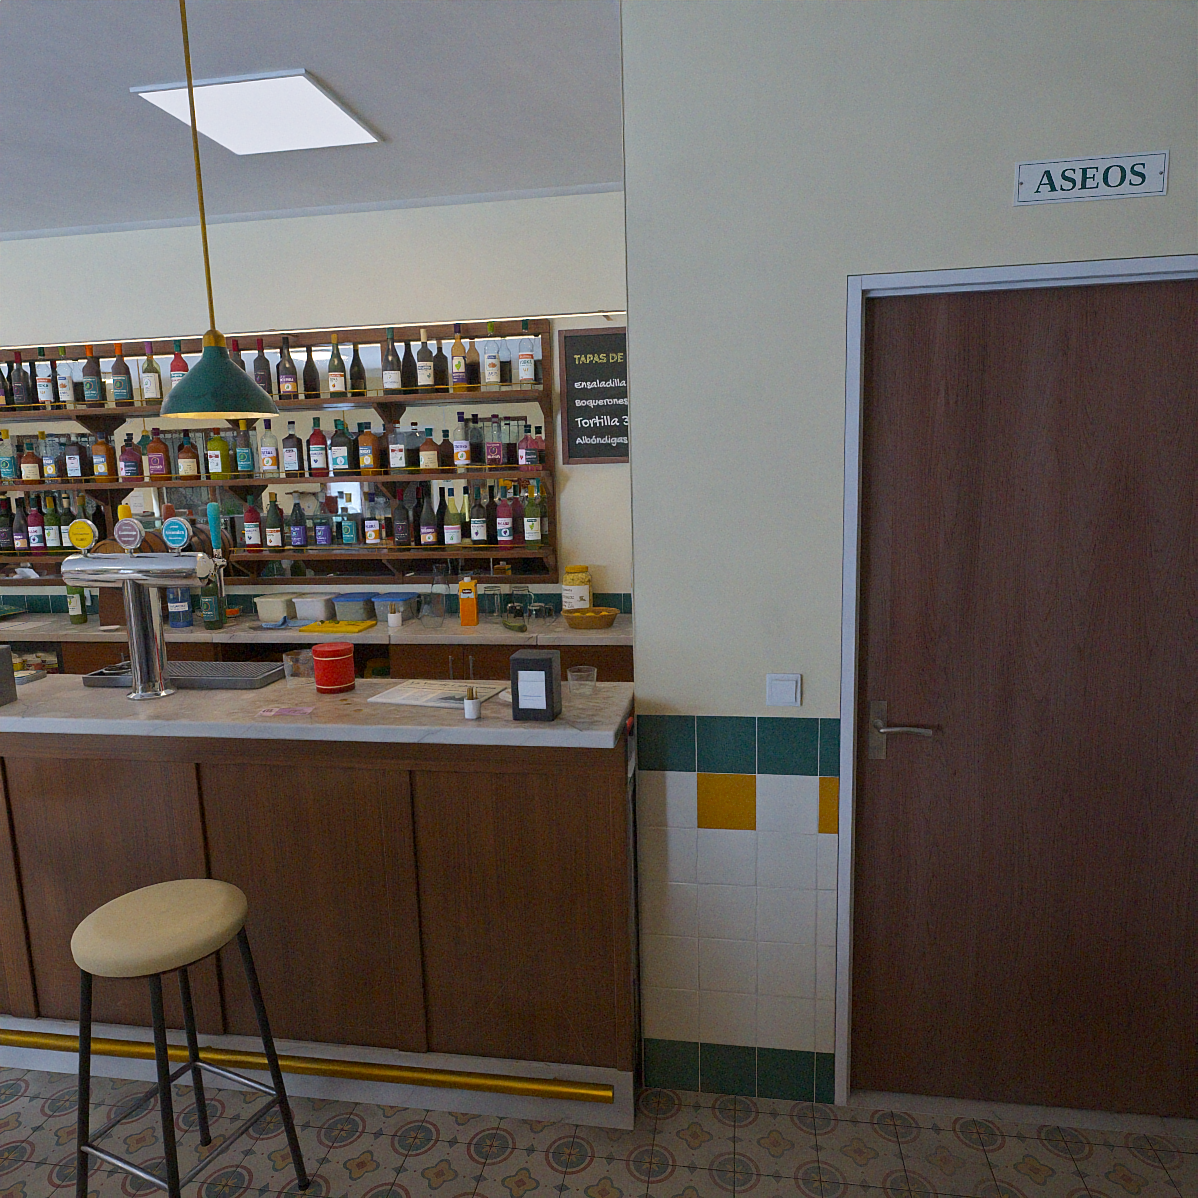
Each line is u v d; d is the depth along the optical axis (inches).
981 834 84.34
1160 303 74.57
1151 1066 85.24
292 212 161.50
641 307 79.58
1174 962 83.27
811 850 85.04
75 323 174.07
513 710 77.82
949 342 77.79
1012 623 80.75
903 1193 78.13
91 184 143.76
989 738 82.76
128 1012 94.99
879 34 72.89
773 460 79.83
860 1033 89.65
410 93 112.22
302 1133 87.22
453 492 161.41
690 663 84.15
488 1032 88.00
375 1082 90.44
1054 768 82.22
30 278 174.11
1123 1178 79.06
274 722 79.58
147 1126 88.75
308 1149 85.14
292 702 86.25
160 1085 68.00
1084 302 75.51
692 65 75.63
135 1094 93.38
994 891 85.02
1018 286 75.10
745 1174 80.69
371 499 163.84
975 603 81.00
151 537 168.10
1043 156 72.35
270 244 164.93
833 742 82.99
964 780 83.78
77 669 161.95
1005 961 85.96
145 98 110.02
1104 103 71.02
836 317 76.98
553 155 136.38
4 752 91.54
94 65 102.08
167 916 71.59
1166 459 76.43
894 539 81.28
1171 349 74.99
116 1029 94.84
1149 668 79.42
